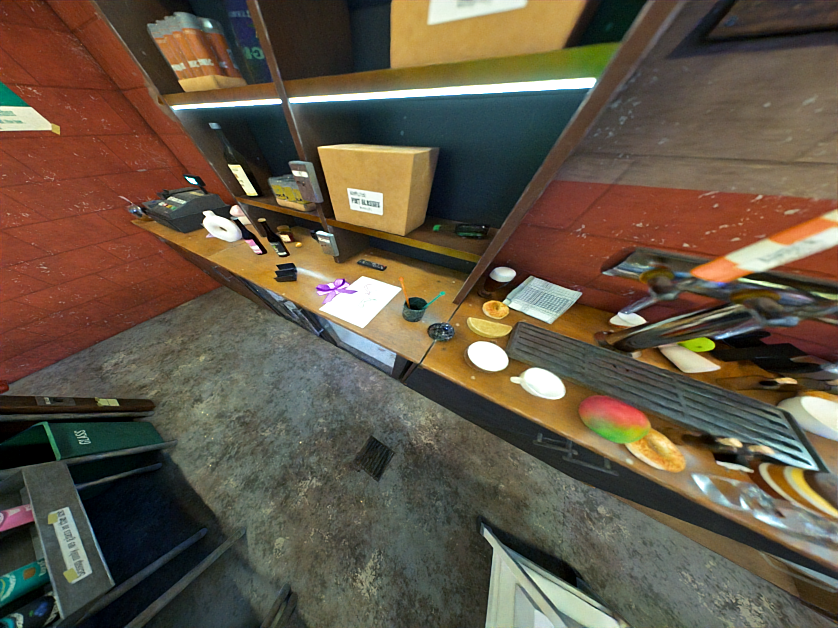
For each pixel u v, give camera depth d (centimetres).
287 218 117.1
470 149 50.9
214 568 77.4
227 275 122.6
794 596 72.4
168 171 135.5
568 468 77.5
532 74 24.7
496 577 65.3
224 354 148.2
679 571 76.5
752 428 40.6
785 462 36.2
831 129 28.9
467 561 78.4
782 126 30.4
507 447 105.6
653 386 48.8
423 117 50.4
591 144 41.1
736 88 29.9
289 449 105.3
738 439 39.2
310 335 160.9
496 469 99.0
